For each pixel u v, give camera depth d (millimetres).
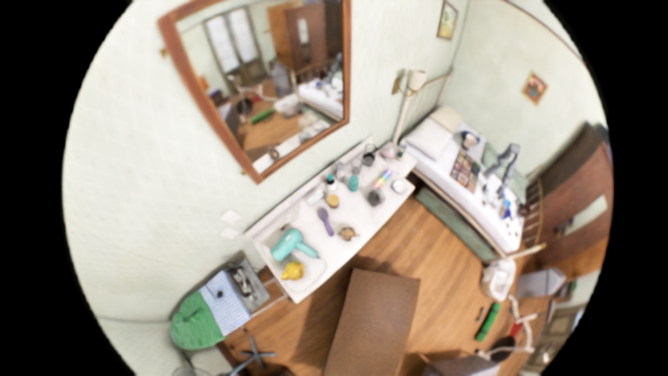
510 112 1139
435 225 1718
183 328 465
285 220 922
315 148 844
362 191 1007
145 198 275
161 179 311
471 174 1320
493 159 1429
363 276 1116
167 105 223
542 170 1001
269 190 790
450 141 1595
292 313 1288
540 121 774
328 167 1025
